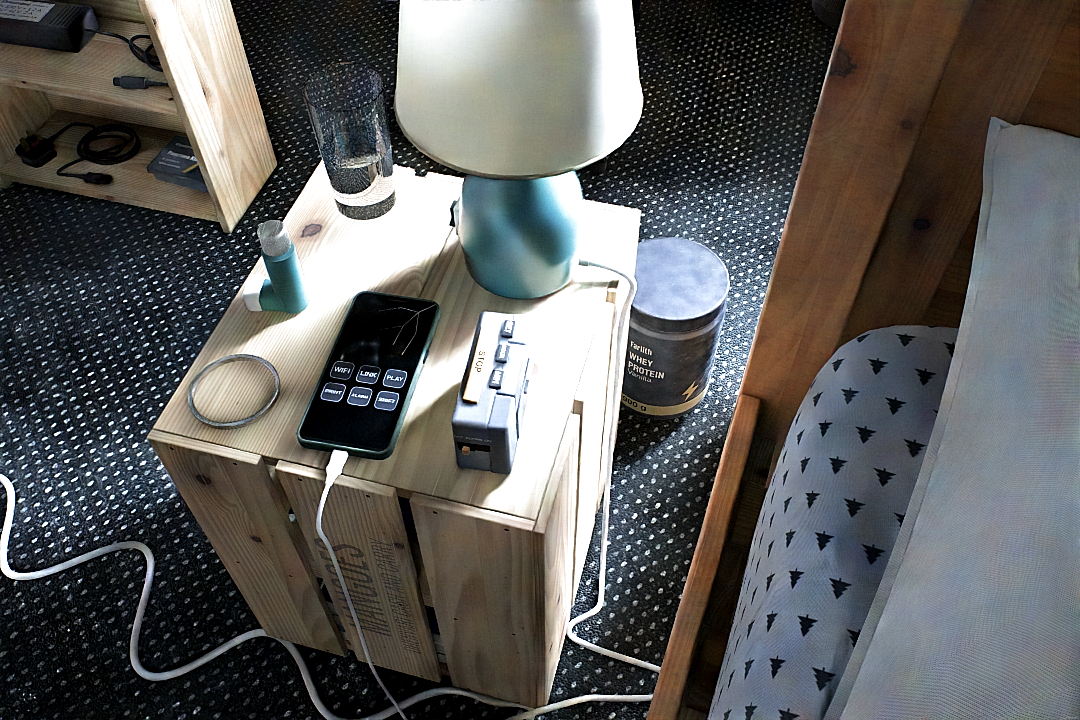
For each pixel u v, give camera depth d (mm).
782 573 599
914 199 702
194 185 1460
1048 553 350
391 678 1030
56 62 1343
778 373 848
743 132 1609
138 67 1335
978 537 367
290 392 752
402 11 626
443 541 728
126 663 1042
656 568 1110
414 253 848
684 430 1231
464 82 608
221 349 780
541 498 692
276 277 766
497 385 673
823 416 669
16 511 1160
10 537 1138
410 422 734
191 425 733
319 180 909
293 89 1687
